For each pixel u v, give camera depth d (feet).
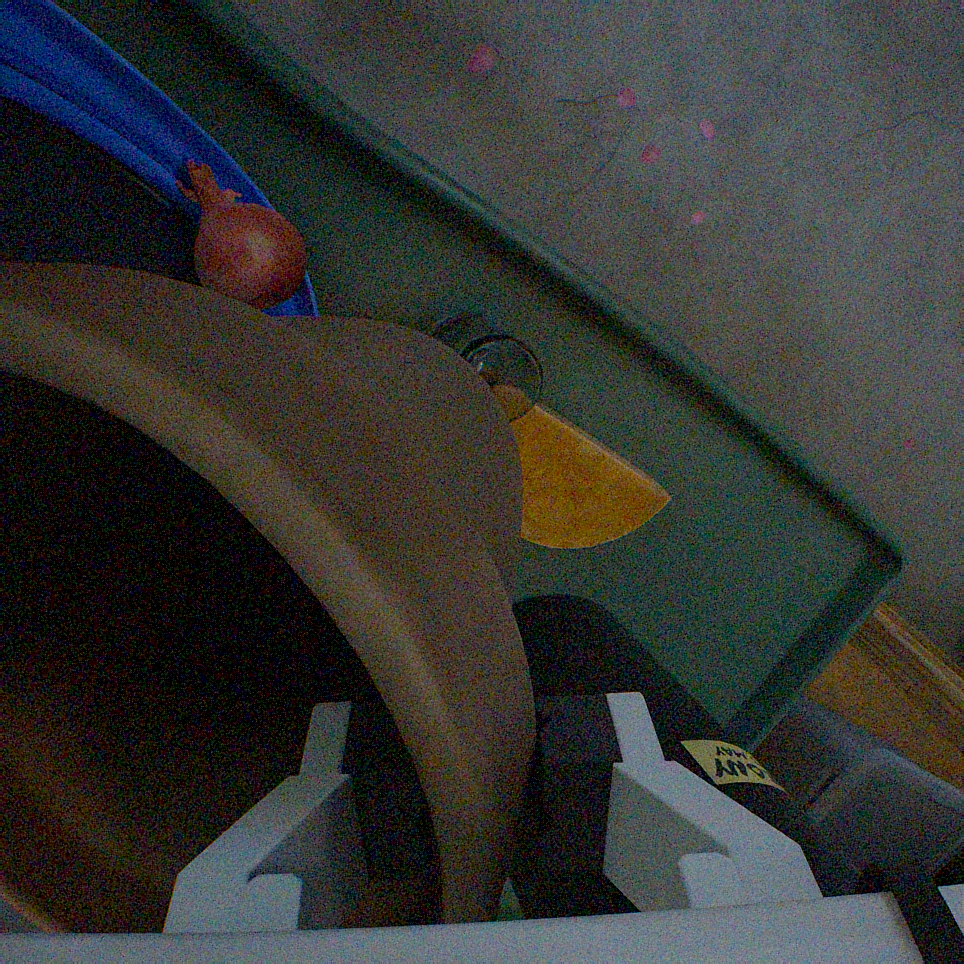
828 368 4.614
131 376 0.175
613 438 1.555
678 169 3.369
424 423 0.330
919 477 5.588
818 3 3.004
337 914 0.317
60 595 0.396
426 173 0.967
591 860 0.355
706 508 1.778
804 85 3.256
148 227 0.847
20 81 0.709
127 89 0.765
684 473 1.688
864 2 3.074
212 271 0.854
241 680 0.511
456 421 0.368
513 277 1.236
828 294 4.235
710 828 0.293
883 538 1.948
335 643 0.550
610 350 1.416
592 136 3.091
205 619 0.502
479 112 2.816
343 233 1.053
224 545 0.511
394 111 2.671
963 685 3.817
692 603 1.957
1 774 0.384
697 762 1.360
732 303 4.050
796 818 1.327
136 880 0.436
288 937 0.206
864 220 3.954
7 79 0.702
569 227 3.388
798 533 1.951
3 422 0.277
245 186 0.893
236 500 0.196
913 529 5.939
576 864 0.355
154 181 0.843
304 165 0.952
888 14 3.151
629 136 3.155
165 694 0.472
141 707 0.458
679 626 1.989
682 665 2.086
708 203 3.564
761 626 2.118
